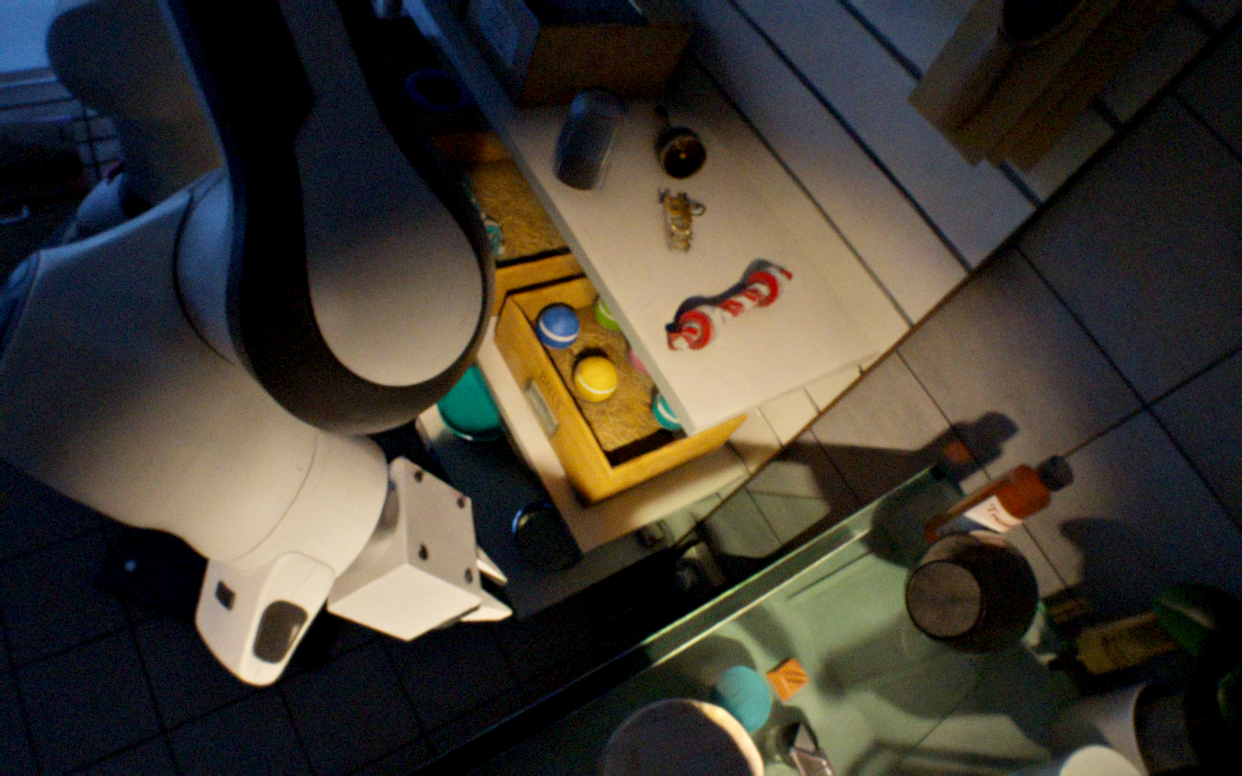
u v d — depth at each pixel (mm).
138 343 251
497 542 1253
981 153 551
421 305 230
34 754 1027
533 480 1343
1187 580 635
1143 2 455
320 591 325
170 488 264
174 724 1131
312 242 210
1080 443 693
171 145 546
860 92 763
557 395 958
